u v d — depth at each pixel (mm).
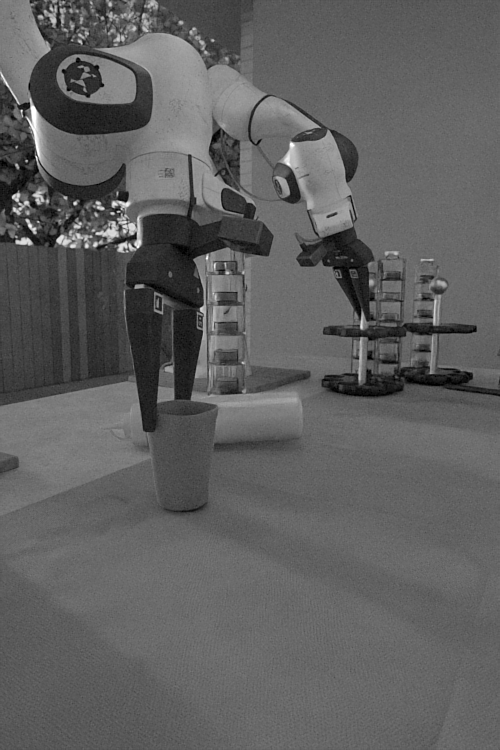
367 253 1018
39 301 6783
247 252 521
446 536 465
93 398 1050
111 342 7862
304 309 2106
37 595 371
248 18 2933
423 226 1815
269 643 322
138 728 259
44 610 354
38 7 9486
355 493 563
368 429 825
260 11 2055
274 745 250
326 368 1482
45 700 276
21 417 890
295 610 356
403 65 1787
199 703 275
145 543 448
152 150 503
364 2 1833
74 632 331
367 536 464
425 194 1798
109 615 349
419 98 1772
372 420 883
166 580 391
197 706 273
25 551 433
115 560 420
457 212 1749
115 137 499
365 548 442
